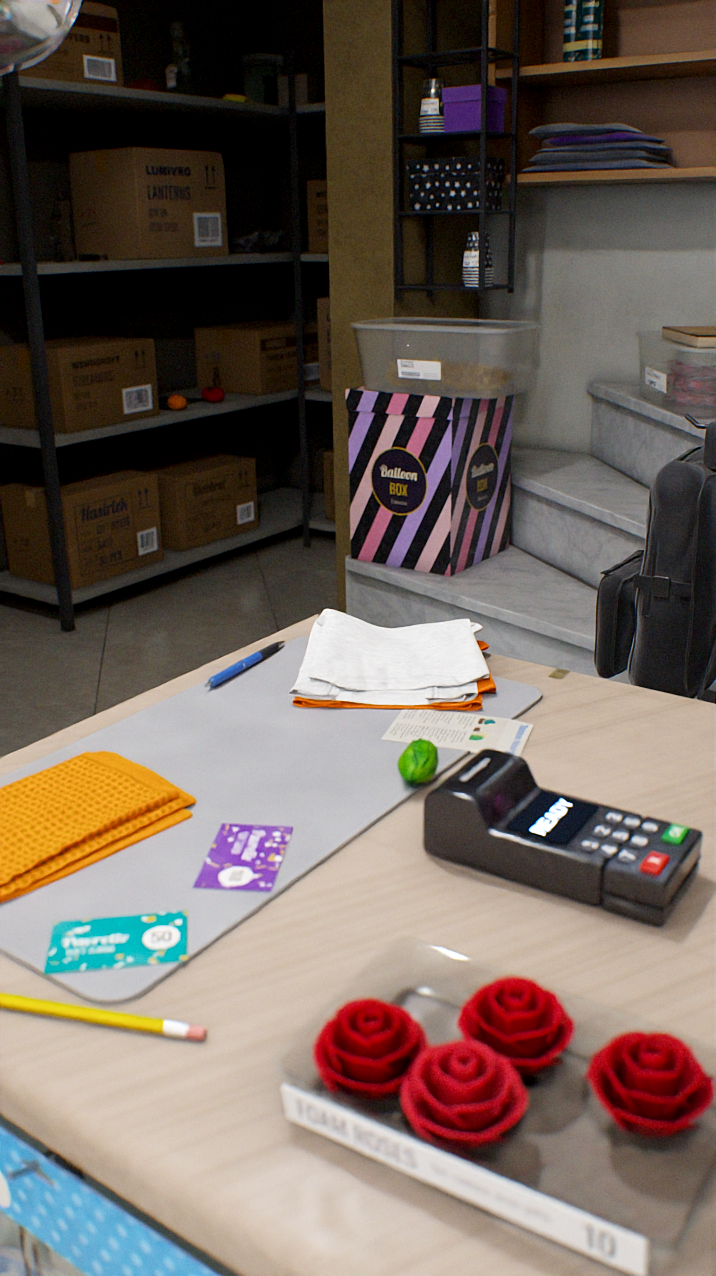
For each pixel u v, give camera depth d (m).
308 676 1.031
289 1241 0.476
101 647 3.712
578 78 2.604
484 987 0.575
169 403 4.181
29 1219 0.646
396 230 2.676
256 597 4.196
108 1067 0.579
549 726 0.973
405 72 2.597
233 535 4.599
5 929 0.691
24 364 3.764
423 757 0.854
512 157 2.606
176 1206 0.508
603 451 2.911
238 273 4.938
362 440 2.650
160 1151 0.524
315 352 4.803
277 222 5.016
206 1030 0.600
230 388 4.643
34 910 0.710
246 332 4.506
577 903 0.716
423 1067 0.523
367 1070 0.530
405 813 0.831
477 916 0.704
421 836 0.799
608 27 2.651
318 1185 0.504
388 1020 0.553
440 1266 0.462
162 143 4.428
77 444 4.367
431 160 2.588
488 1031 0.550
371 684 1.039
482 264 2.573
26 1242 0.713
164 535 4.405
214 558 4.707
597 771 0.891
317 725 0.973
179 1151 0.524
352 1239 0.476
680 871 0.698
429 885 0.739
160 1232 0.603
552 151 2.619
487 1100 0.513
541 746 0.935
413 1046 0.542
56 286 4.137
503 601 2.440
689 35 2.550
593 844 0.716
